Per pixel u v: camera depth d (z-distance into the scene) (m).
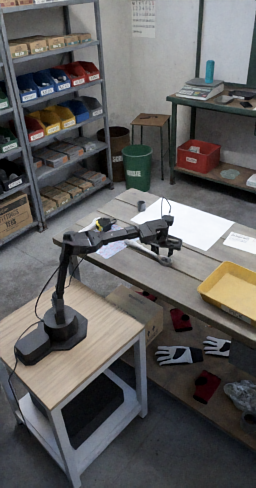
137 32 3.816
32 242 3.185
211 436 1.795
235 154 3.771
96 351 1.410
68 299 1.644
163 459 1.720
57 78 3.081
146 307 1.989
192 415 1.884
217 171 3.681
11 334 1.497
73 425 1.616
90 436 1.674
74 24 3.329
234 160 3.810
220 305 1.292
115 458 1.734
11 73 2.571
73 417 1.645
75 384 1.300
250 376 1.825
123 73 4.033
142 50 3.883
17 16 2.895
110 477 1.669
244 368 1.333
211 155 3.593
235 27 3.197
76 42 2.941
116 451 1.759
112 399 1.706
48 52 2.742
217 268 1.417
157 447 1.765
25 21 2.960
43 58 3.201
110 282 2.725
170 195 3.738
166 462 1.709
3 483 1.670
